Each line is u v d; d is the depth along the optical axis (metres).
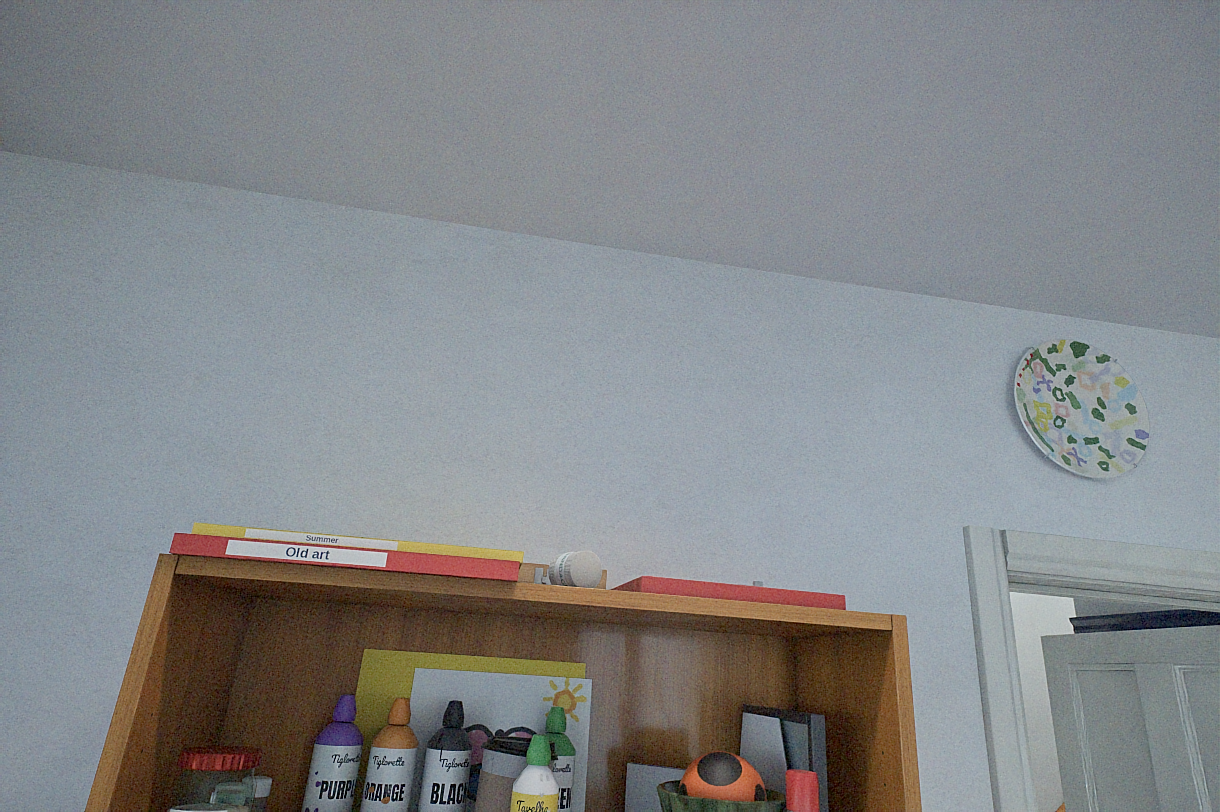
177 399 1.053
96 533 0.977
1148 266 1.223
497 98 0.953
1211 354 1.424
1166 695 1.727
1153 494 1.294
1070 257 1.211
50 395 1.025
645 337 1.220
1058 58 0.843
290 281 1.142
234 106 1.001
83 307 1.072
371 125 1.017
